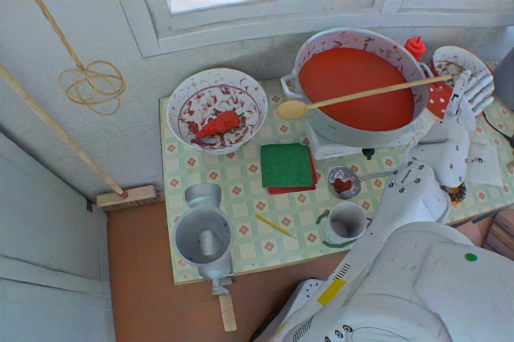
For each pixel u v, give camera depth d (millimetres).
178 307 1398
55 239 1011
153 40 705
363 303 205
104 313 1250
